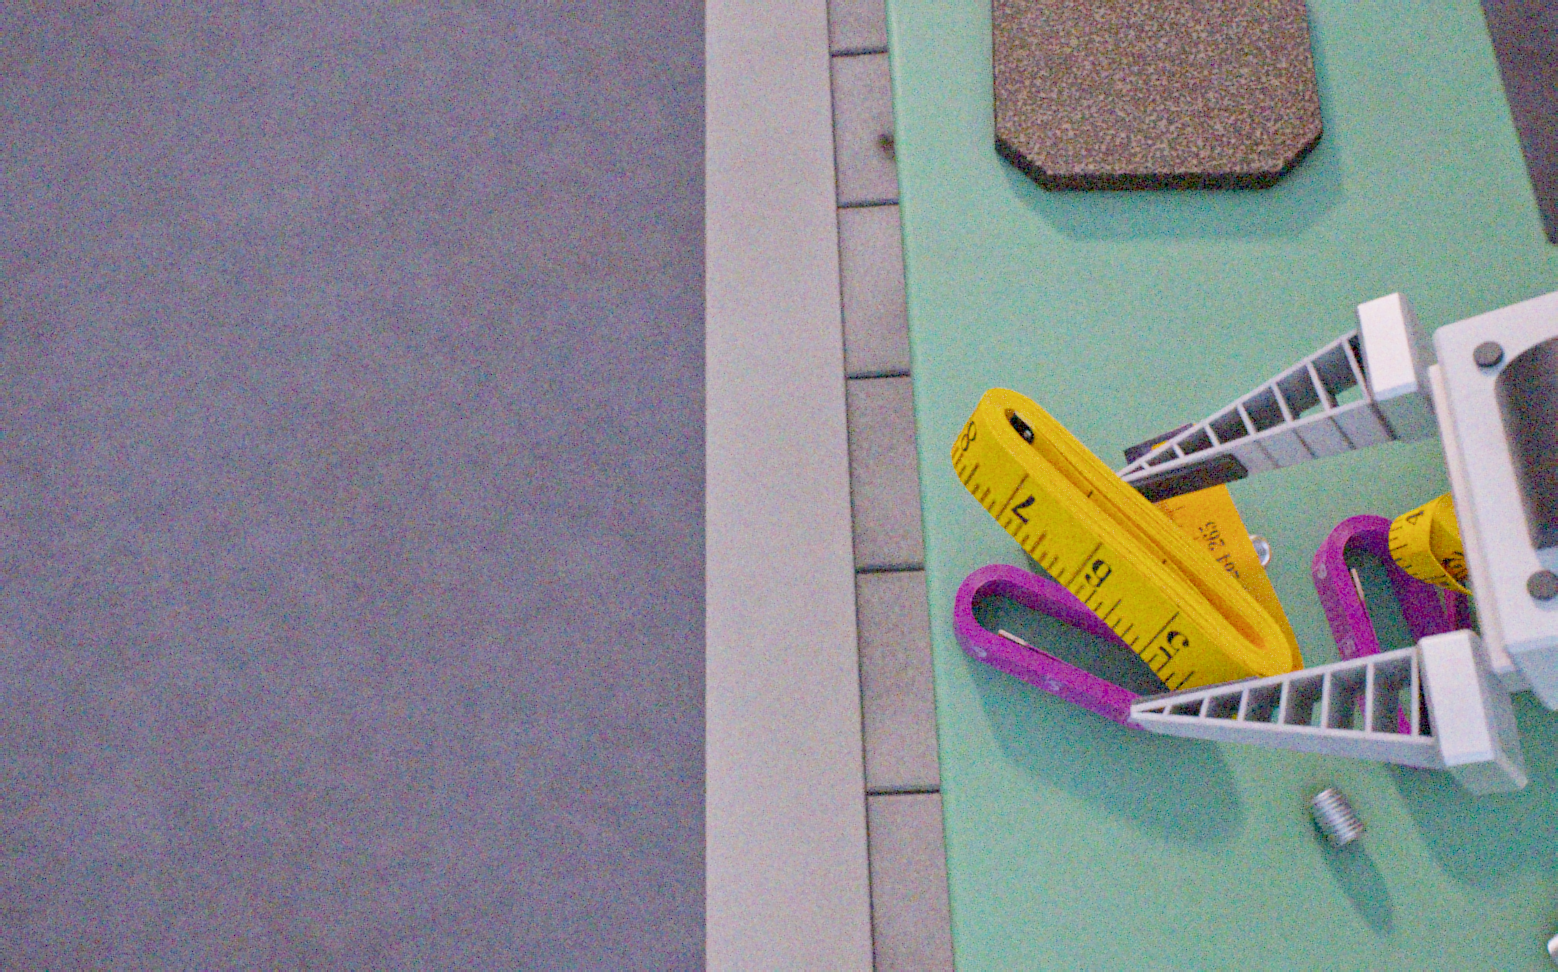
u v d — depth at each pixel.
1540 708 0.413
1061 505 0.338
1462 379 0.294
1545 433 0.266
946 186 0.508
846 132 1.442
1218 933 0.394
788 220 1.399
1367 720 0.288
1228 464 0.341
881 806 1.151
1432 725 0.277
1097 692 0.409
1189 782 0.412
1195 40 0.514
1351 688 0.306
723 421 1.310
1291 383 0.337
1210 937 0.394
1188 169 0.491
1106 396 0.467
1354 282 0.478
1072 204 0.500
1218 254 0.487
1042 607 0.433
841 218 1.397
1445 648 0.280
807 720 1.183
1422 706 0.285
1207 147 0.494
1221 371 0.468
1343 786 0.408
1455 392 0.294
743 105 1.465
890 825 1.144
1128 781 0.414
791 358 1.333
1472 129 0.500
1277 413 0.346
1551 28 0.177
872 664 1.201
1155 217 0.495
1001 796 0.415
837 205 1.407
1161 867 0.403
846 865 1.131
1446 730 0.273
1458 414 0.291
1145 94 0.506
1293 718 0.305
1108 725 0.421
